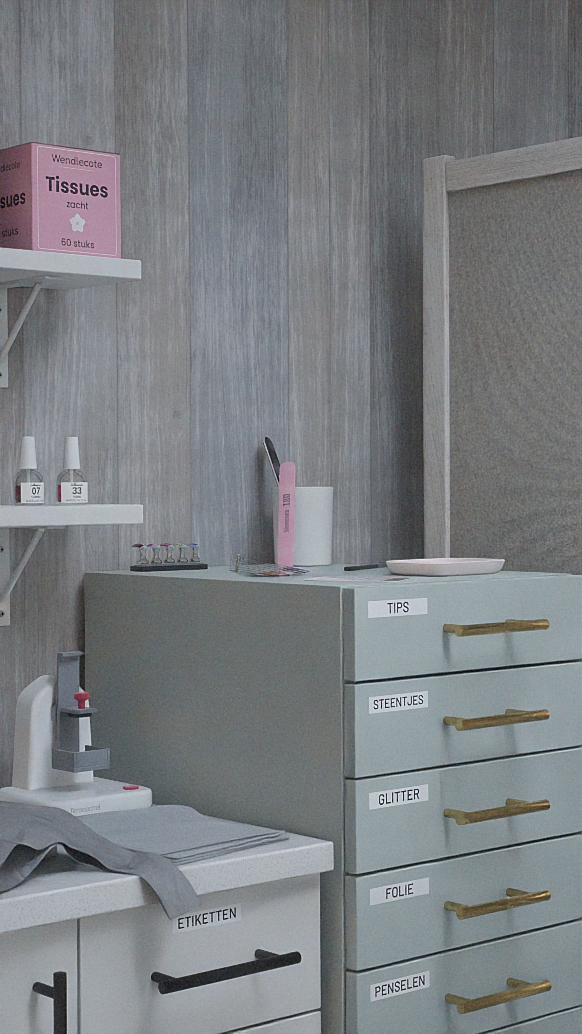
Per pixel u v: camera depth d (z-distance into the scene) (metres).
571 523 2.324
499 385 2.413
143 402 2.326
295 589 1.957
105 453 2.289
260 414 2.450
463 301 2.459
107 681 2.218
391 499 2.608
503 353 2.407
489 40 2.729
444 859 1.985
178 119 2.358
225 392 2.411
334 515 2.537
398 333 2.614
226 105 2.408
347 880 1.905
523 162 2.367
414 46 2.629
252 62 2.436
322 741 1.929
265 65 2.451
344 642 1.903
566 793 2.105
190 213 2.372
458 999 1.965
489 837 2.023
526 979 2.063
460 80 2.690
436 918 1.971
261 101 2.447
